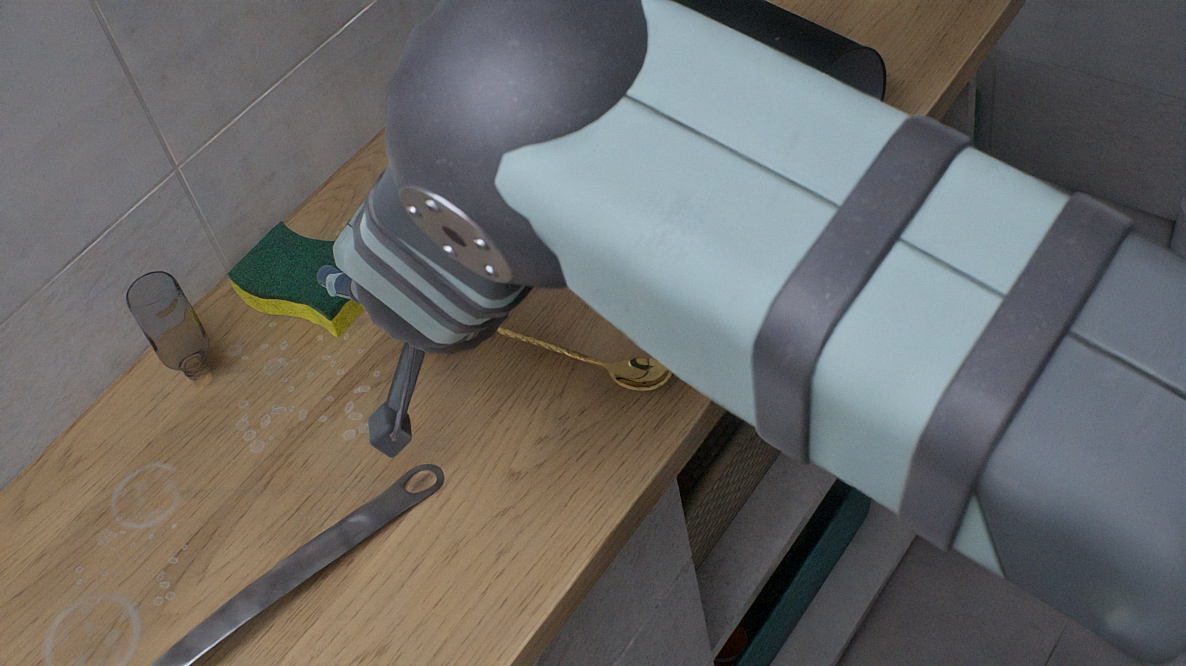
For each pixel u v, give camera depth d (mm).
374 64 1105
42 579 868
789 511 1274
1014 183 293
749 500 1291
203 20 938
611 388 896
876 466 308
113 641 824
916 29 1106
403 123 336
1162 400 265
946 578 1732
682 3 1021
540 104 318
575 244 316
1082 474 261
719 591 1228
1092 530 262
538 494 847
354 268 523
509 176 318
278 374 960
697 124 312
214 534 870
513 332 930
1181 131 1957
